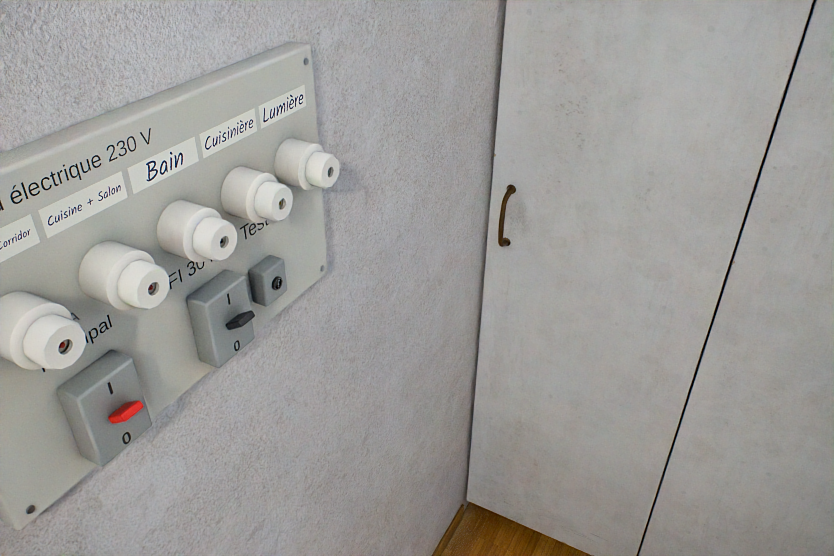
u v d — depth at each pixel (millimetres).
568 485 1798
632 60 1195
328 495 1193
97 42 555
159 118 595
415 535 1721
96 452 602
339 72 867
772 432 1430
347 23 853
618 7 1163
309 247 863
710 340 1392
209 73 665
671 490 1639
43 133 536
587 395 1617
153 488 772
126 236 599
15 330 491
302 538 1149
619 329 1483
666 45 1157
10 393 540
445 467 1789
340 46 853
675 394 1498
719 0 1088
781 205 1197
